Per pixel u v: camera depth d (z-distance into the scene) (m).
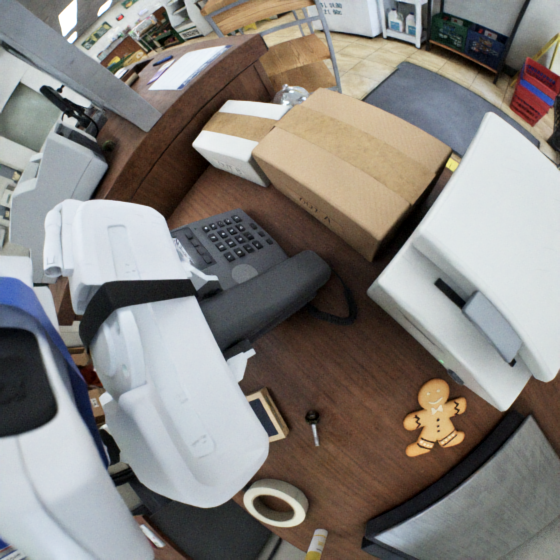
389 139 0.183
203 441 0.085
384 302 0.193
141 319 0.099
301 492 0.243
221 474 0.073
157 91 0.312
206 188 0.397
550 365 0.061
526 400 0.140
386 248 0.264
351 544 0.182
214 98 0.305
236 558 0.453
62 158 0.216
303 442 0.263
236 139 0.285
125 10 2.816
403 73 1.023
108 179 0.301
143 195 0.350
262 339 0.310
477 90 0.776
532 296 0.079
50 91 0.390
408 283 0.142
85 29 2.401
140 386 0.076
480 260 0.100
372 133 0.191
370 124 0.193
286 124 0.232
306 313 0.292
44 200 0.230
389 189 0.179
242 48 0.250
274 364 0.298
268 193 0.342
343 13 0.977
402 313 0.162
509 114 0.666
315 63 1.020
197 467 0.069
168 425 0.073
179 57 0.333
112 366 0.078
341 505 0.217
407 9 0.745
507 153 0.090
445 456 0.181
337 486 0.229
